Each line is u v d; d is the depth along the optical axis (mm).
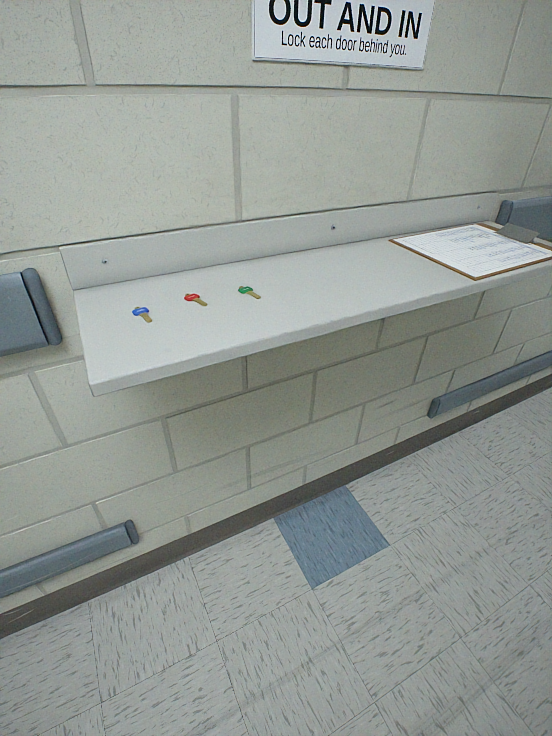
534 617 1083
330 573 1178
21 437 722
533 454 1576
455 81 730
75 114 498
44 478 800
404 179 805
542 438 1649
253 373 914
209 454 1002
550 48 789
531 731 880
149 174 579
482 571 1189
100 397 755
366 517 1334
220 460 1038
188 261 673
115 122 523
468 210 930
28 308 578
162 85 526
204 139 587
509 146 892
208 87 553
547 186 1045
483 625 1066
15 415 692
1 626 994
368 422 1289
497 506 1377
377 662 993
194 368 485
